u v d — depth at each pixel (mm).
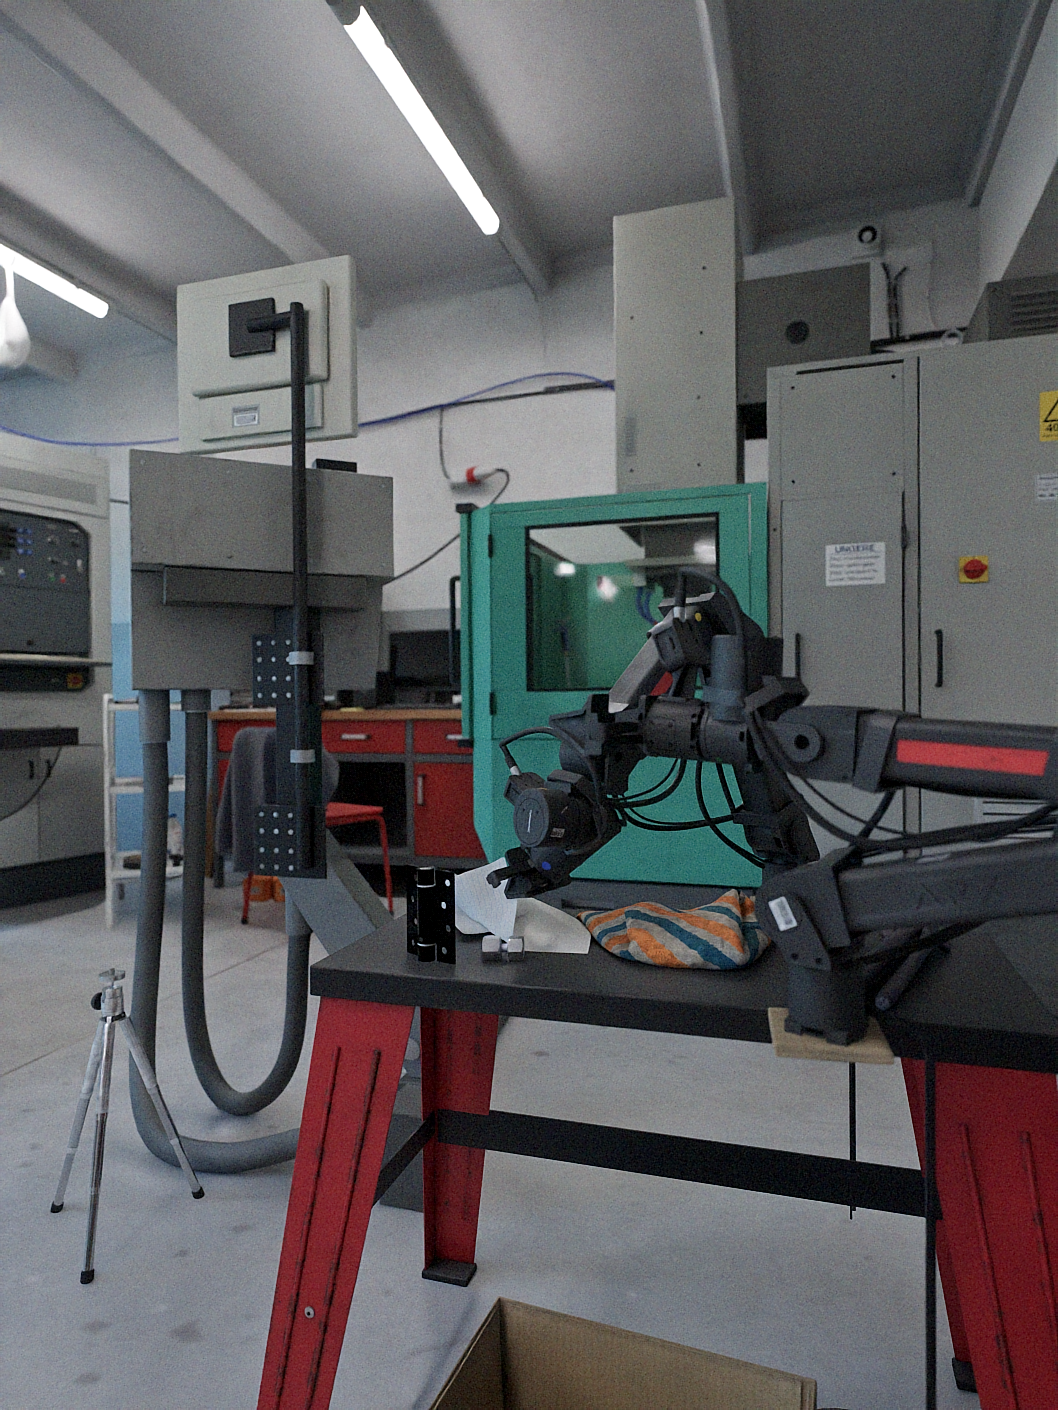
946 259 3684
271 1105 1893
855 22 2767
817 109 3170
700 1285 1300
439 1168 1318
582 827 897
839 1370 1134
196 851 1894
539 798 887
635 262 2874
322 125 3150
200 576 1700
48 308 4444
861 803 2327
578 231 3921
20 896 3786
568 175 3504
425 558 4421
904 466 2299
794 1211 1485
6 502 3718
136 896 3955
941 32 2823
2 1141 1748
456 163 3058
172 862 3715
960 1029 754
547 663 3515
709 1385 864
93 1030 2337
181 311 1880
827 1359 1153
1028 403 2194
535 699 2580
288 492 1768
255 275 1824
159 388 4890
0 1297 1288
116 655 5008
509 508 2597
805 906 703
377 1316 1241
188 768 1890
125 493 4971
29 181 3405
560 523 2547
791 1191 1147
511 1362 941
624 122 3199
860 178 3604
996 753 618
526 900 1103
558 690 2557
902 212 3732
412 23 2670
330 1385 879
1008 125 3127
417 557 4434
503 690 2611
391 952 992
